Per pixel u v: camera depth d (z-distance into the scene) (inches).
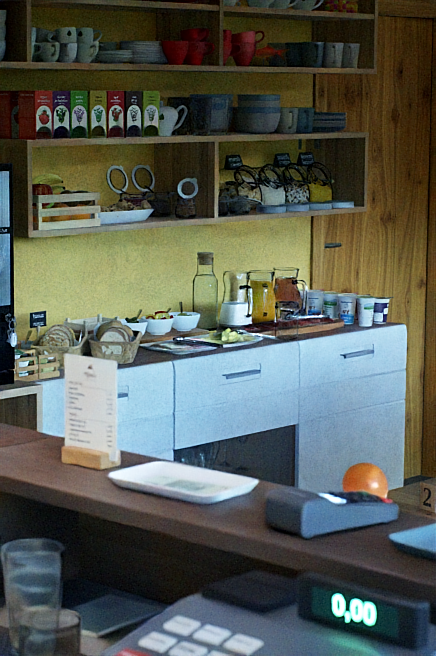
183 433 209.50
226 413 214.90
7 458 100.20
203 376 211.06
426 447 286.61
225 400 214.50
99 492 92.00
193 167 222.80
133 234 226.44
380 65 268.14
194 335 226.04
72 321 216.83
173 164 225.28
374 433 237.96
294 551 81.06
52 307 217.30
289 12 227.01
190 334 225.45
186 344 216.27
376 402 237.55
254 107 227.11
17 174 198.54
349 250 267.34
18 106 200.35
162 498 90.77
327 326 234.35
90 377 98.14
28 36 194.57
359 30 242.31
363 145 242.67
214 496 89.06
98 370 97.66
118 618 95.59
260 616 75.38
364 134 241.98
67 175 216.80
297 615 75.26
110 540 101.95
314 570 80.30
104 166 221.32
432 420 285.16
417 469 286.95
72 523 103.25
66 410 99.68
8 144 199.07
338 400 231.26
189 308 235.83
